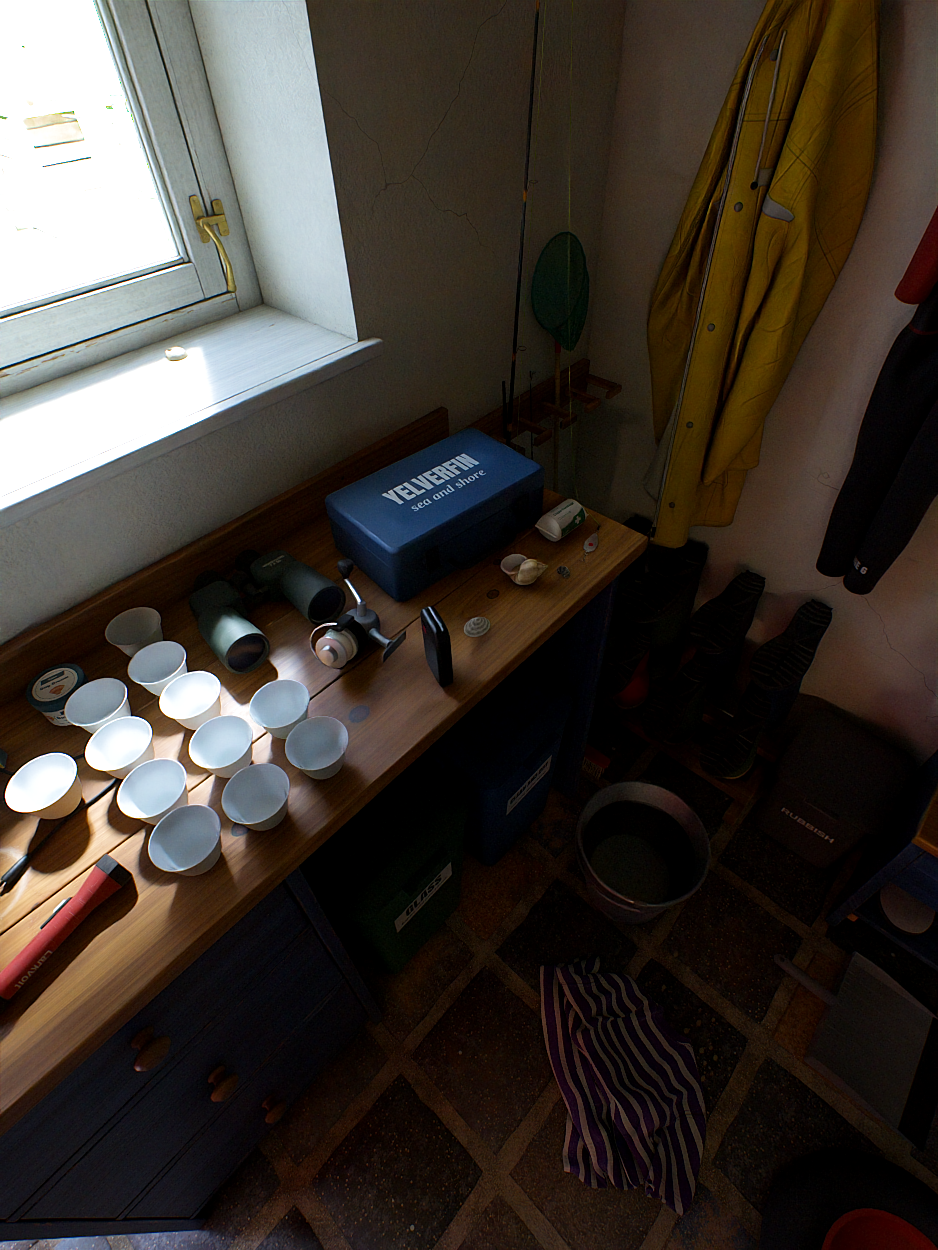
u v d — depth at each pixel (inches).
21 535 29.43
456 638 34.10
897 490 42.15
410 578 35.17
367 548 35.41
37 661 32.15
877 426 41.68
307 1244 42.85
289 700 30.48
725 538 58.32
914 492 41.13
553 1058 49.09
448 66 33.87
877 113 34.58
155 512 33.82
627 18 41.29
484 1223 43.27
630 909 48.65
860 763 55.10
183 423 31.91
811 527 51.94
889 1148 45.32
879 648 53.73
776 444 50.12
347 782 28.33
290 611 36.06
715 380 44.68
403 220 36.42
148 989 23.07
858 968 53.10
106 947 23.87
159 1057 25.76
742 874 58.91
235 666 32.28
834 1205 40.79
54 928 23.39
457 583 37.10
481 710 50.49
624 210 48.22
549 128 41.20
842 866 59.20
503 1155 45.75
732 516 55.22
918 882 45.88
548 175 43.16
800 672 49.92
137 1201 33.91
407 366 42.08
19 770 26.98
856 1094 46.43
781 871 58.98
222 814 27.46
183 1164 36.07
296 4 27.86
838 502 47.11
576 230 48.08
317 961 36.19
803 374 45.88
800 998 51.85
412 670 32.67
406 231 36.93
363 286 36.58
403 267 38.00
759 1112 46.89
